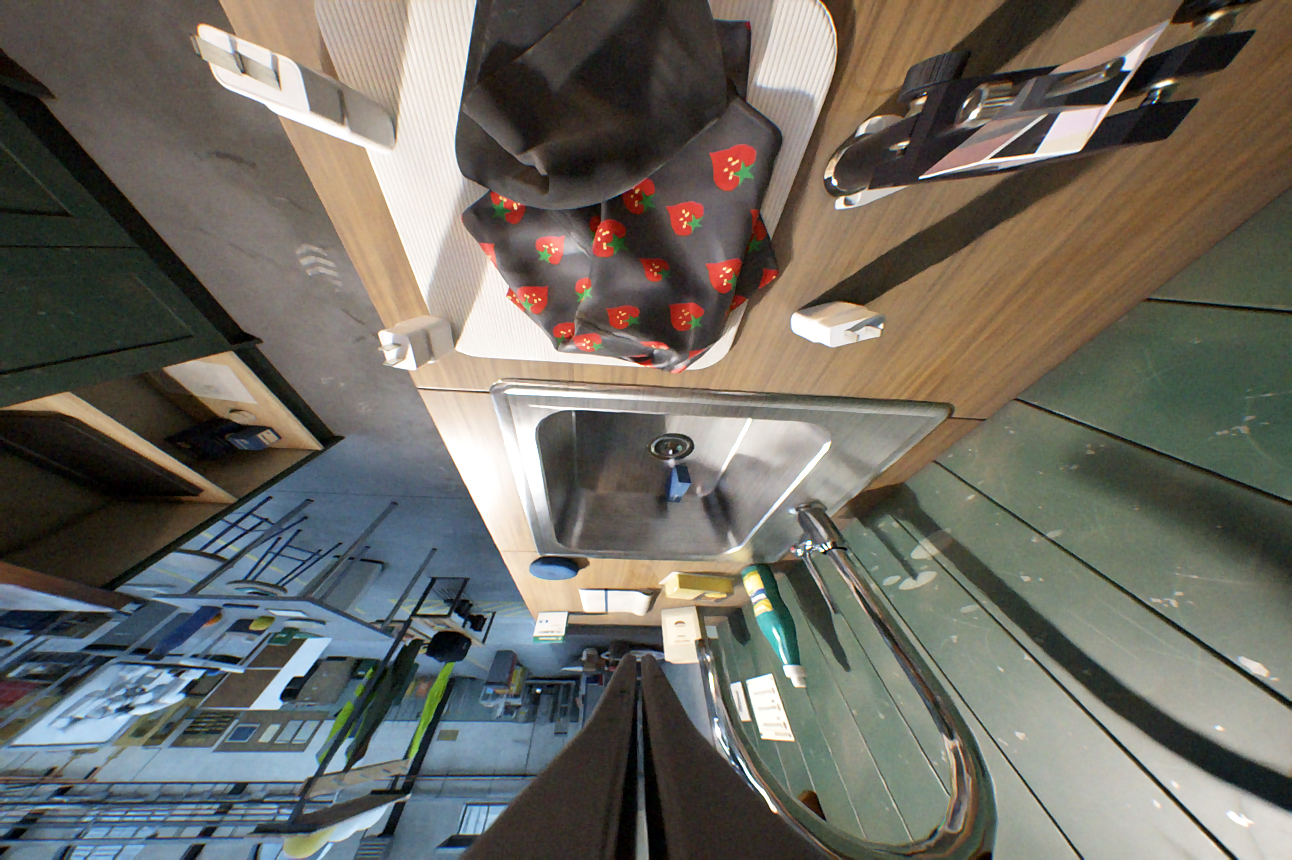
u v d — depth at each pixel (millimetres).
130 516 1028
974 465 331
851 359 273
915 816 359
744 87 152
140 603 3684
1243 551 188
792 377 287
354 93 140
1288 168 178
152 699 3145
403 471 1728
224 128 732
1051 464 273
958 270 219
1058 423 271
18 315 668
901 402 308
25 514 913
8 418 767
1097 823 233
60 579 726
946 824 203
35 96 690
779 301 236
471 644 3482
